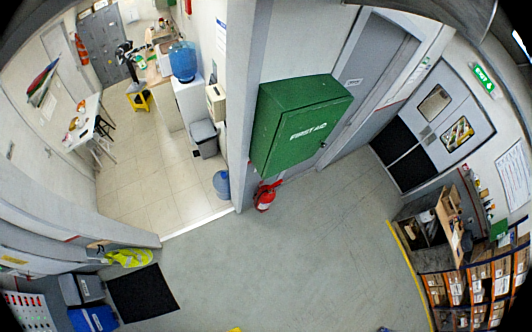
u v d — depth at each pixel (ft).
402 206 7.529
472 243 3.088
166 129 7.843
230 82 1.820
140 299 4.158
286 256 5.882
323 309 4.915
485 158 2.774
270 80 1.618
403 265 5.894
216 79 3.971
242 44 1.233
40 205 1.002
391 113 6.294
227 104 2.235
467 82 2.739
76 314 1.795
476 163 3.268
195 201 6.429
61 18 2.266
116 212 5.566
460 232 3.911
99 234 2.308
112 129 7.406
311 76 1.794
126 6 5.928
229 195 6.751
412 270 5.739
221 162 7.397
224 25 2.400
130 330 3.309
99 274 4.116
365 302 5.037
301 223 6.572
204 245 5.693
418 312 4.409
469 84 2.683
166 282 4.761
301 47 1.395
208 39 3.421
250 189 4.506
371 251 6.218
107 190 5.895
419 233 6.356
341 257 6.023
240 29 1.151
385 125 7.648
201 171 7.067
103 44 6.334
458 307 2.375
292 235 6.300
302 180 7.503
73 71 4.851
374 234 6.625
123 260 2.983
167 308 4.254
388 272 5.729
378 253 6.184
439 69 3.798
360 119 4.723
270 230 6.300
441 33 2.014
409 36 2.223
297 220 6.614
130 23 7.044
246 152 2.606
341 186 7.621
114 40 6.683
